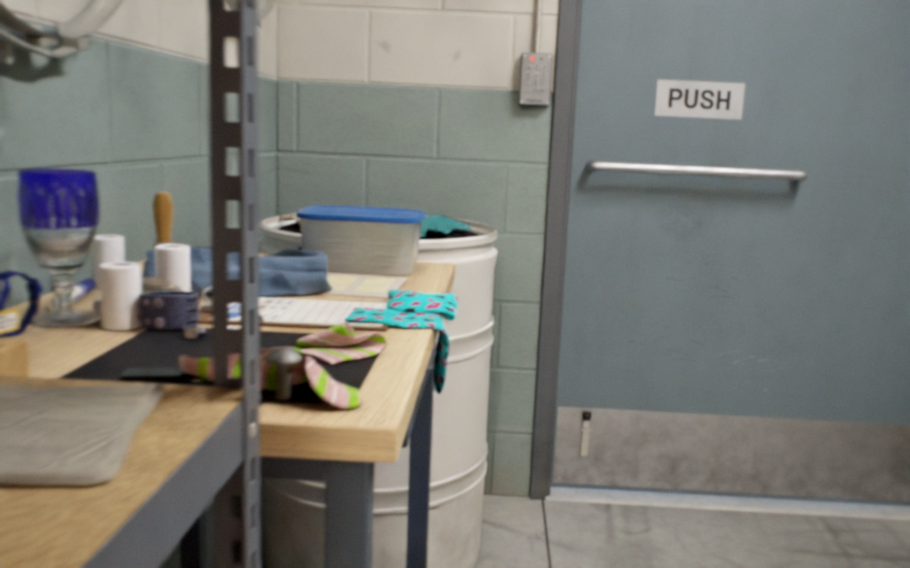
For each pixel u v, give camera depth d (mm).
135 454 489
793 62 2329
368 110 2333
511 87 2312
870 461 2537
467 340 1880
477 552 2089
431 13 2280
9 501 422
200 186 1770
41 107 1143
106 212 1349
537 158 2344
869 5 2295
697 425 2532
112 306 956
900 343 2468
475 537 2056
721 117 2362
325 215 1379
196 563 1619
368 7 2284
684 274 2449
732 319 2470
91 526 401
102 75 1313
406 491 1847
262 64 2180
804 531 2394
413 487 1576
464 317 1862
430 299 1145
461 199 2372
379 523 1850
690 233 2426
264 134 2230
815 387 2501
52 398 549
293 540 1906
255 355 610
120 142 1387
